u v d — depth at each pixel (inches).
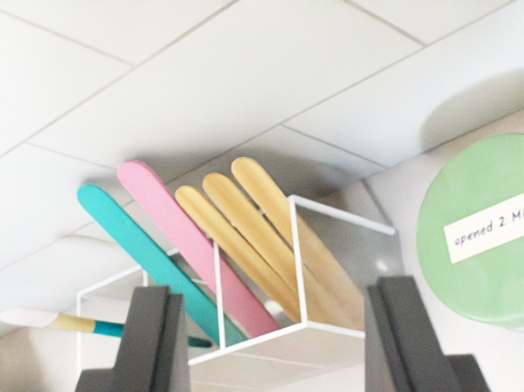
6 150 20.54
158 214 21.51
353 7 16.55
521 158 16.13
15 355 33.33
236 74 18.33
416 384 4.29
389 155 22.41
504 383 19.59
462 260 16.50
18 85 18.07
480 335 20.23
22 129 19.71
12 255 26.54
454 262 16.61
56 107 18.96
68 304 31.22
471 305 16.17
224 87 18.76
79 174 21.97
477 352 20.19
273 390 24.15
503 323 15.74
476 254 16.33
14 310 21.56
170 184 22.92
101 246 26.48
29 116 19.22
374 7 16.61
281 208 20.06
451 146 21.90
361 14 16.77
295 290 21.44
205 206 20.85
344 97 19.56
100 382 5.00
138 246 22.47
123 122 19.78
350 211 23.66
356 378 22.33
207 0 15.99
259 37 17.18
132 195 21.42
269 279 21.61
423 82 19.26
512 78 19.43
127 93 18.67
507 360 19.65
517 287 15.63
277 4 16.27
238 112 19.78
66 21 16.24
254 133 20.75
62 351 31.33
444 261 16.76
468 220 16.58
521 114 20.77
